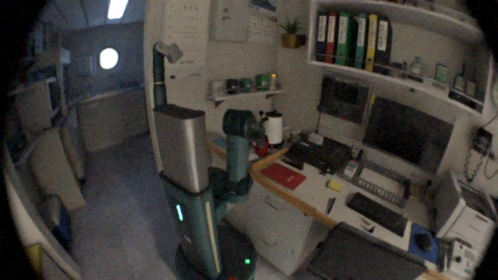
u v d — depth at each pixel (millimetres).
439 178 740
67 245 860
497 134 385
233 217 1354
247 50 1232
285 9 1245
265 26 1243
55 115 1037
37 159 863
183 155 520
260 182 949
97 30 2004
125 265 973
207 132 1255
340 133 1233
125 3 1381
